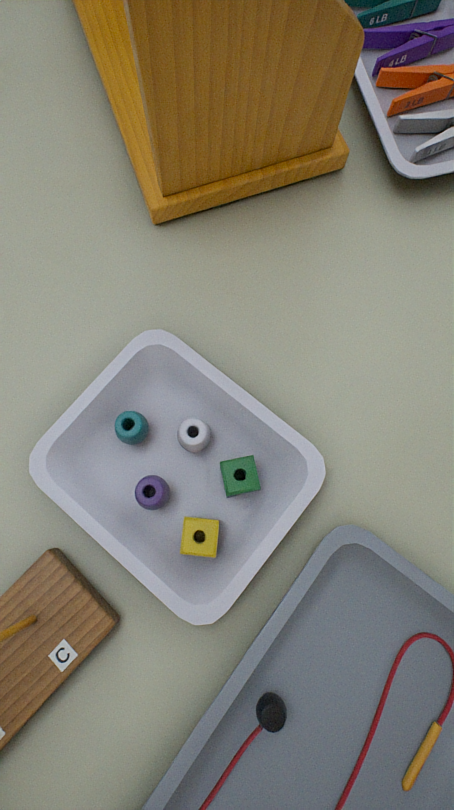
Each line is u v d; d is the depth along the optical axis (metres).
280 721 0.276
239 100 0.309
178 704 0.301
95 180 0.410
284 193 0.406
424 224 0.397
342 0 0.283
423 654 0.305
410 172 0.375
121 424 0.317
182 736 0.296
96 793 0.288
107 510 0.319
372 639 0.308
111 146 0.420
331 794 0.285
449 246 0.391
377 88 0.433
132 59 0.414
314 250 0.390
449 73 0.414
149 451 0.342
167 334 0.338
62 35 0.456
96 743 0.295
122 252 0.390
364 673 0.302
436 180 0.409
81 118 0.429
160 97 0.287
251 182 0.382
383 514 0.332
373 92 0.398
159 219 0.386
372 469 0.341
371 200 0.403
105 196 0.406
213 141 0.335
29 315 0.375
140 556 0.300
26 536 0.329
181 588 0.298
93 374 0.361
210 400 0.342
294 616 0.301
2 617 0.297
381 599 0.314
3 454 0.345
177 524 0.328
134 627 0.313
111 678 0.305
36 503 0.335
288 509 0.304
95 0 0.433
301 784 0.286
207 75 0.284
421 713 0.296
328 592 0.316
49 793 0.288
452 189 0.406
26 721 0.283
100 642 0.311
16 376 0.361
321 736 0.293
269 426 0.319
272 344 0.368
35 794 0.288
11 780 0.290
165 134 0.315
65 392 0.358
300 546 0.327
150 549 0.312
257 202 0.403
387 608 0.313
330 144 0.382
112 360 0.365
